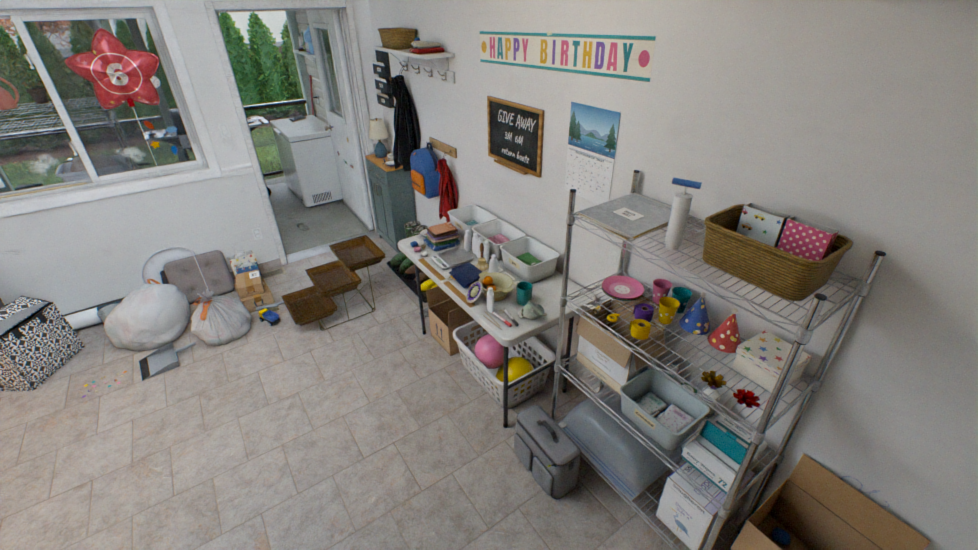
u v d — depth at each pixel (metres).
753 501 1.884
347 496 2.180
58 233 3.101
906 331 1.292
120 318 2.972
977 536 1.300
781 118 1.393
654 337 1.894
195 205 3.507
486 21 2.444
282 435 2.491
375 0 3.492
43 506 2.155
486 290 2.252
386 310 3.481
